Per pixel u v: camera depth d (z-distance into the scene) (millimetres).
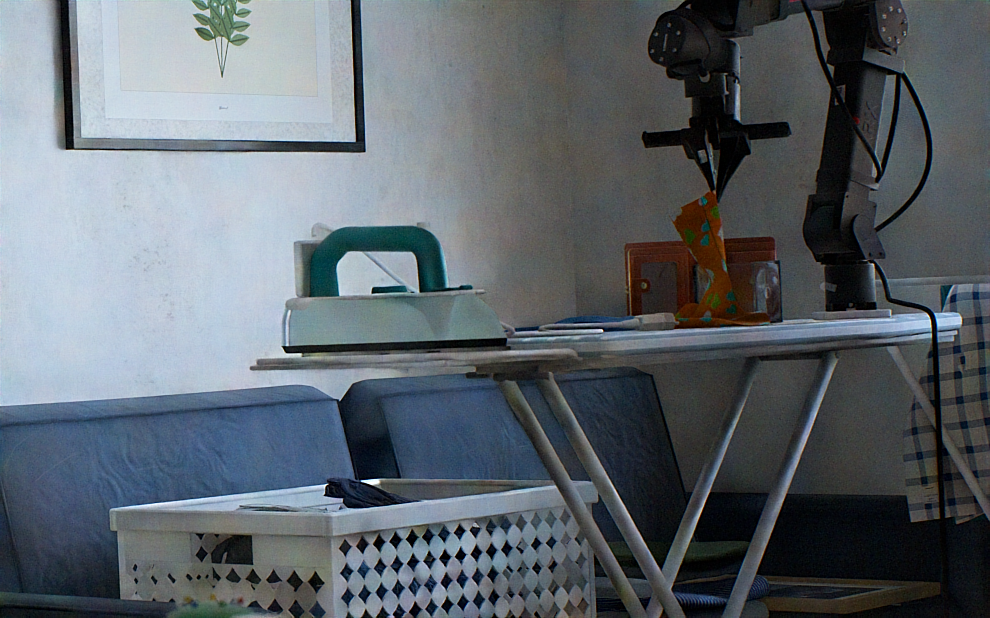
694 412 5098
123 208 4480
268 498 4002
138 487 4037
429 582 3753
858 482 4856
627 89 5176
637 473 4833
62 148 4392
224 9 4625
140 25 4493
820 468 4910
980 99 4657
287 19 4730
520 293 5170
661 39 3353
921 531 4644
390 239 3073
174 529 3706
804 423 3498
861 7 3523
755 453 5006
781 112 4938
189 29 4569
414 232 3053
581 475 4735
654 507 4835
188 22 4567
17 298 4321
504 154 5147
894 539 4682
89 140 4405
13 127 4323
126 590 3788
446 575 3790
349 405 4479
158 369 4526
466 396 4586
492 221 5118
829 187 3495
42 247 4359
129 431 4056
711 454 3563
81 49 4404
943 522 3501
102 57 4435
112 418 4044
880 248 3483
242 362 4660
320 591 3536
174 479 4090
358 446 4469
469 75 5083
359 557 3557
